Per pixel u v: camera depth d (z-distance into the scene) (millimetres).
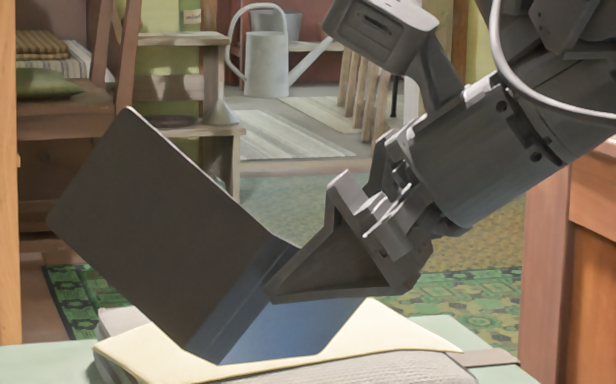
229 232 673
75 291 3011
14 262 2174
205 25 4173
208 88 4099
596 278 1186
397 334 995
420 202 637
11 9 2066
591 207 1172
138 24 2719
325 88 6399
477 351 1110
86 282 3084
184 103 4216
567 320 1236
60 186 3425
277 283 671
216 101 3876
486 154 632
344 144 4936
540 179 645
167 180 679
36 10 3976
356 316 1032
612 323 1162
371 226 615
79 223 699
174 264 685
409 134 659
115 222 692
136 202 687
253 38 6026
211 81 4056
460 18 4413
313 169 4399
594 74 610
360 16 641
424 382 915
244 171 4343
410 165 644
